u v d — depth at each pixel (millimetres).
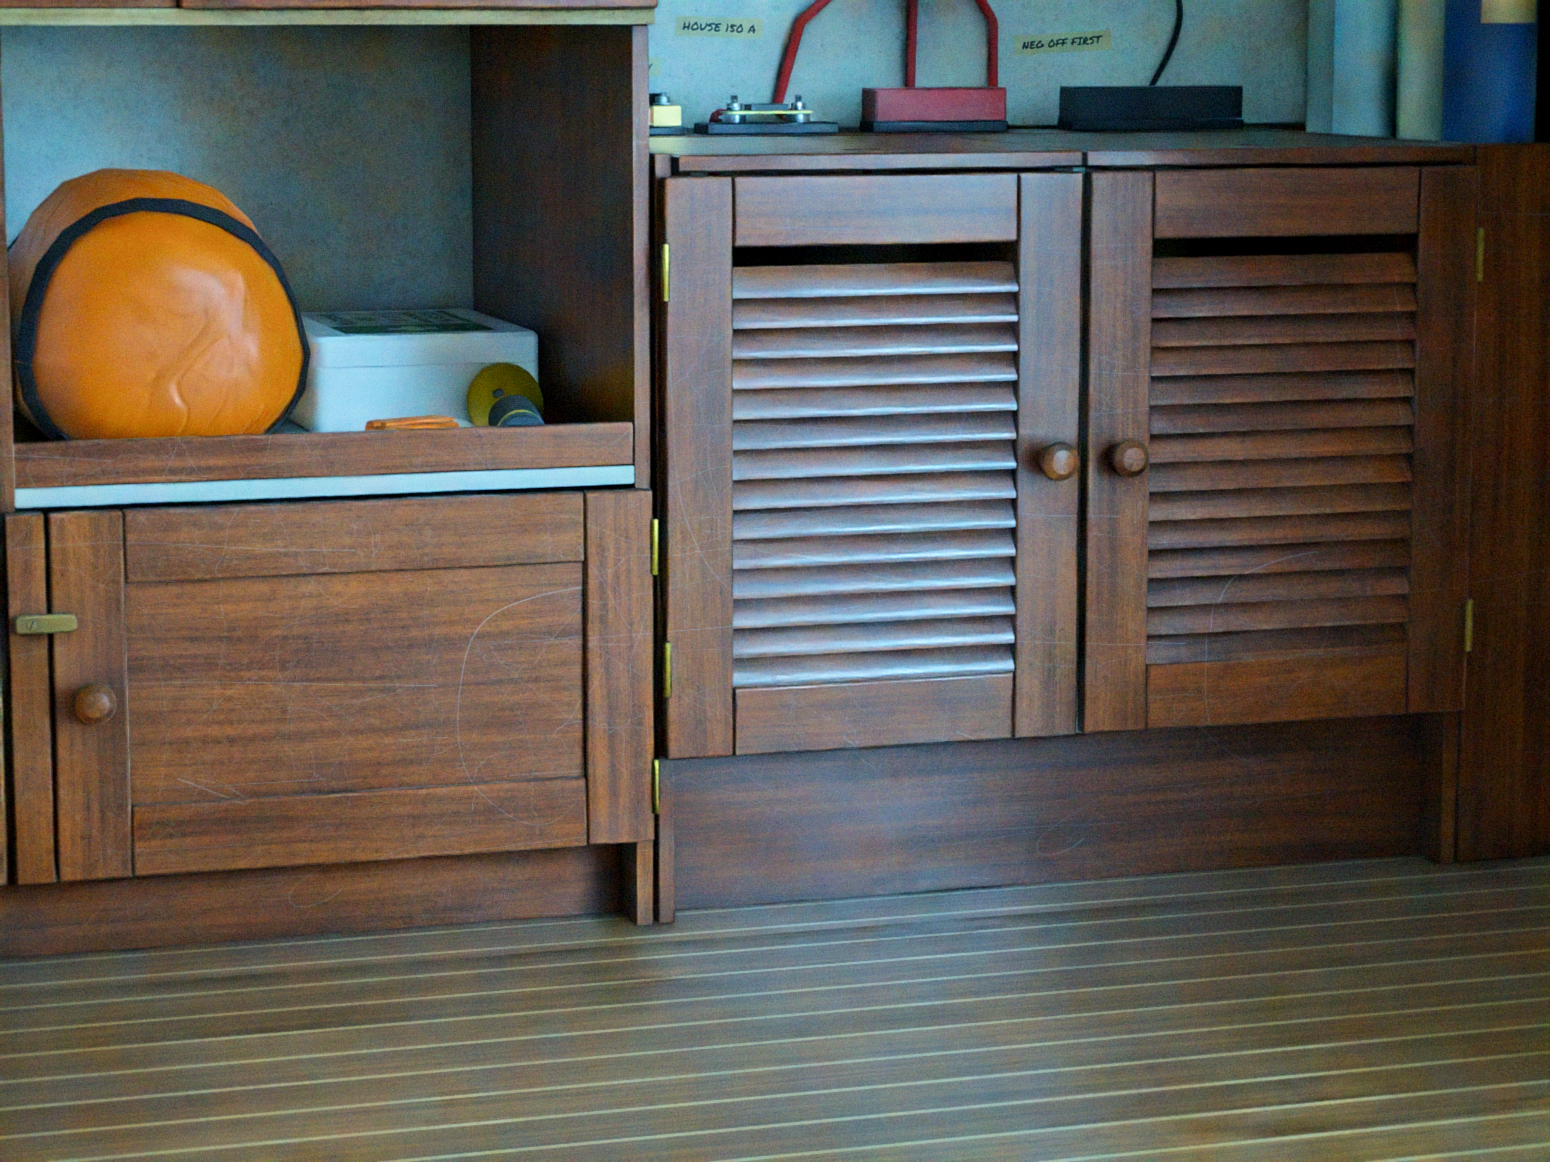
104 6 2732
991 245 3182
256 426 2896
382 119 3393
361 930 2965
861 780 3066
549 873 3006
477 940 2937
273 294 2885
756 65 3422
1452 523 3133
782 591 2962
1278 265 3059
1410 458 3118
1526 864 3198
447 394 3140
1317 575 3113
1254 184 3032
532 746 2922
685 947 2915
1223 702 3092
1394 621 3132
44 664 2788
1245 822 3180
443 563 2872
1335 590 3112
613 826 2945
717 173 3406
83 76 3306
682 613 2937
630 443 2923
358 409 3118
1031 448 3007
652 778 2947
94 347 2827
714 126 3312
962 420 2995
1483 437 3150
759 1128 2444
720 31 3405
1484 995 2773
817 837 3062
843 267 2949
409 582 2873
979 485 3004
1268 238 3470
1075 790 3127
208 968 2851
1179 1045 2640
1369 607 3129
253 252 2892
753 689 2964
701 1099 2509
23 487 2784
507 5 2811
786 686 2973
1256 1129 2442
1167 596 3067
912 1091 2527
